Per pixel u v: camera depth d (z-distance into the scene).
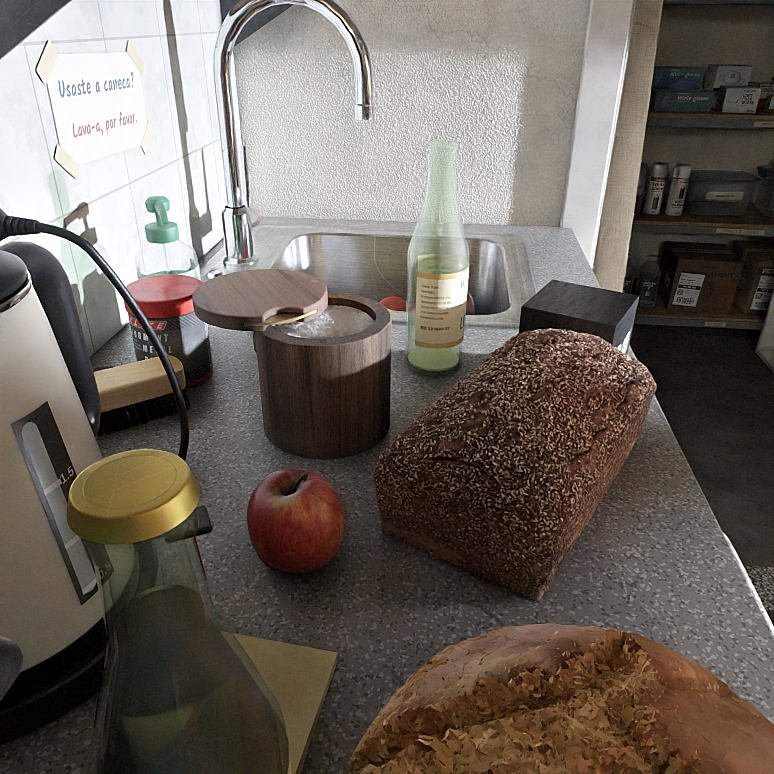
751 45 2.695
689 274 2.839
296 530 0.416
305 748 0.332
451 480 0.422
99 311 0.738
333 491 0.441
